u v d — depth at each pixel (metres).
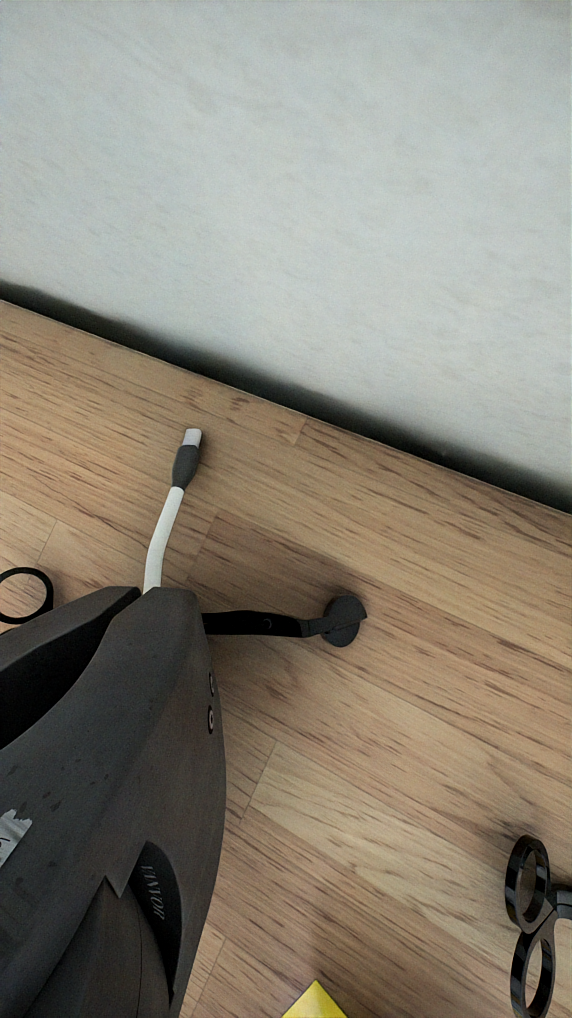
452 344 0.118
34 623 0.119
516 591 0.160
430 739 0.159
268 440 0.187
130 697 0.086
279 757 0.169
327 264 0.108
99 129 0.097
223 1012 0.161
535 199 0.069
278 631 0.150
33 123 0.105
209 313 0.170
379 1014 0.151
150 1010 0.076
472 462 0.203
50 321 0.220
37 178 0.129
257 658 0.176
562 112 0.056
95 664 0.097
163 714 0.085
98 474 0.202
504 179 0.068
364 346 0.141
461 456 0.202
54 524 0.203
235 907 0.165
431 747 0.158
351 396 0.189
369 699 0.165
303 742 0.168
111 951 0.064
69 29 0.076
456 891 0.151
